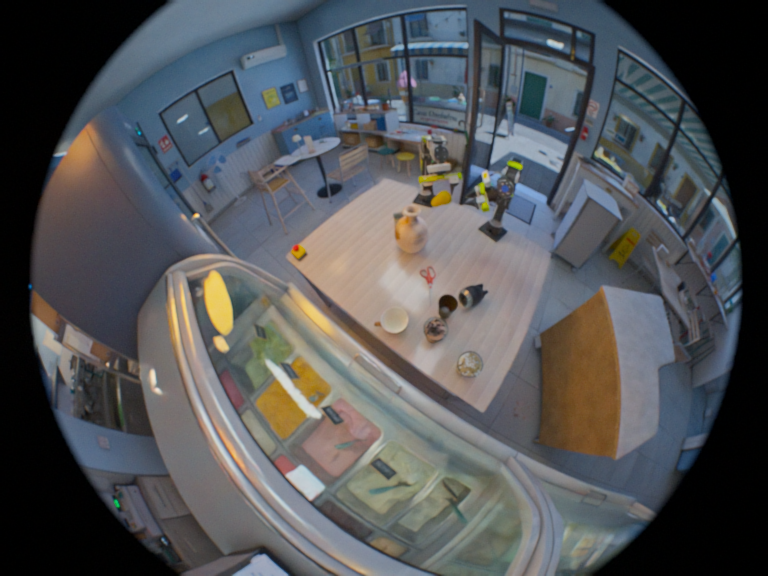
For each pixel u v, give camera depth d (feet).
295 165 11.868
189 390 0.777
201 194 8.471
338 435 2.293
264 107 8.312
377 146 10.723
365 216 4.119
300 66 7.701
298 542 0.338
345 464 2.035
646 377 1.117
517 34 2.364
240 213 9.698
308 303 3.156
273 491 0.553
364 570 0.259
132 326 1.147
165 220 1.272
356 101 10.494
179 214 1.481
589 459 2.130
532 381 3.929
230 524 0.306
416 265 3.314
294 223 8.114
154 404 0.671
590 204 3.468
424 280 3.148
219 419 0.751
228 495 0.434
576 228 4.309
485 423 3.649
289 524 0.428
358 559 0.322
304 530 0.416
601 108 2.314
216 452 0.585
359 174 9.680
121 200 0.659
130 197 0.752
